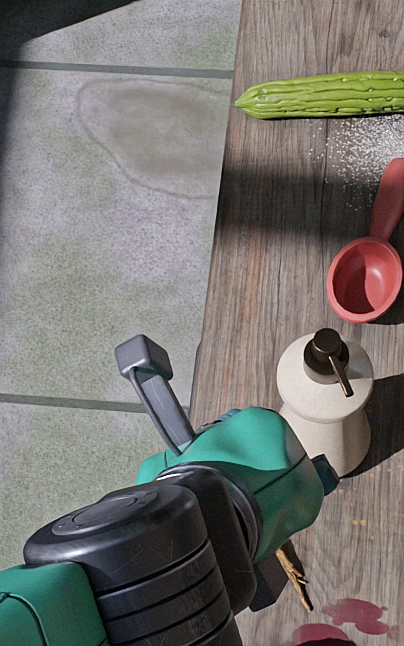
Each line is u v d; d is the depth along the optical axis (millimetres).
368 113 1148
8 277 2109
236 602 560
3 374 2030
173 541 489
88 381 2015
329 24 1212
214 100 2244
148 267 2102
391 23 1208
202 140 2208
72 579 470
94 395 2004
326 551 984
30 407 2002
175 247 2115
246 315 1079
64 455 1962
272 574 638
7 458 1966
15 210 2167
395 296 1044
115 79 2278
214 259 1106
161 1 2352
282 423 640
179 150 2202
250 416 641
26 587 463
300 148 1152
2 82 2291
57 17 2350
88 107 2254
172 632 485
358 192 1127
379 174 1134
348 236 1108
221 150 2196
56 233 2142
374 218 1084
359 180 1133
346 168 1139
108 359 2031
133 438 1968
